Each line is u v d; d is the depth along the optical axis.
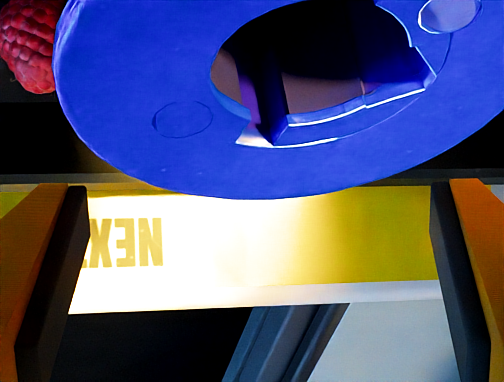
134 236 0.386
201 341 0.896
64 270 0.127
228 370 0.717
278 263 0.397
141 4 0.223
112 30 0.228
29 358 0.113
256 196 0.281
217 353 0.916
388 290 0.406
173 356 0.909
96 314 0.839
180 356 0.911
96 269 0.383
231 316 0.871
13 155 0.367
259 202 0.397
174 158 0.264
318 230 0.401
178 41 0.234
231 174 0.273
